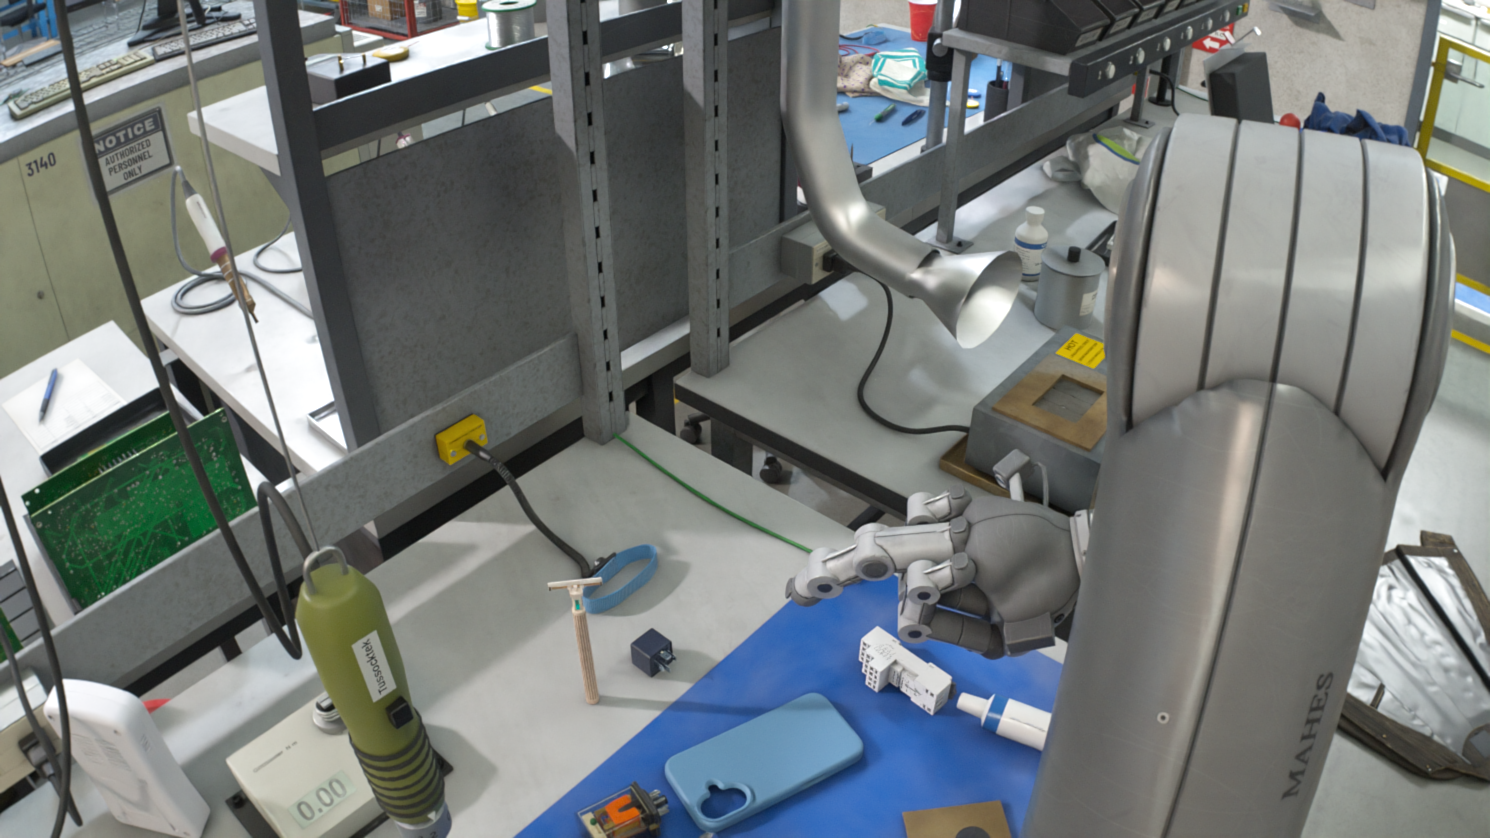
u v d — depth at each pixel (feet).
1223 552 0.831
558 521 3.408
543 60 3.321
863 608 3.088
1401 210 0.757
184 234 8.581
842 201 3.725
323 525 2.936
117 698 2.045
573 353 3.549
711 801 2.515
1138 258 0.864
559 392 3.568
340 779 2.357
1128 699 0.883
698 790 2.501
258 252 5.078
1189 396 0.856
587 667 2.683
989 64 7.979
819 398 4.023
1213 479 0.837
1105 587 0.930
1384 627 6.745
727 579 3.196
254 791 2.267
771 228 4.233
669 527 3.393
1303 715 0.826
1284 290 0.793
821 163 3.676
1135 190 0.893
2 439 3.698
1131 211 0.887
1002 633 2.219
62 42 1.052
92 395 3.982
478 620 3.025
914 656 2.811
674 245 4.166
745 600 3.122
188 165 8.345
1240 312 0.812
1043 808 0.967
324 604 1.224
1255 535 0.817
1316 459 0.799
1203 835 0.835
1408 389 0.761
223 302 4.611
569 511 3.451
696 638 2.990
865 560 2.196
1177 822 0.844
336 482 2.921
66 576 2.710
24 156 6.941
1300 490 0.804
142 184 8.030
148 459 2.858
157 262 8.450
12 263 7.196
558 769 2.590
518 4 3.467
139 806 2.205
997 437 3.479
